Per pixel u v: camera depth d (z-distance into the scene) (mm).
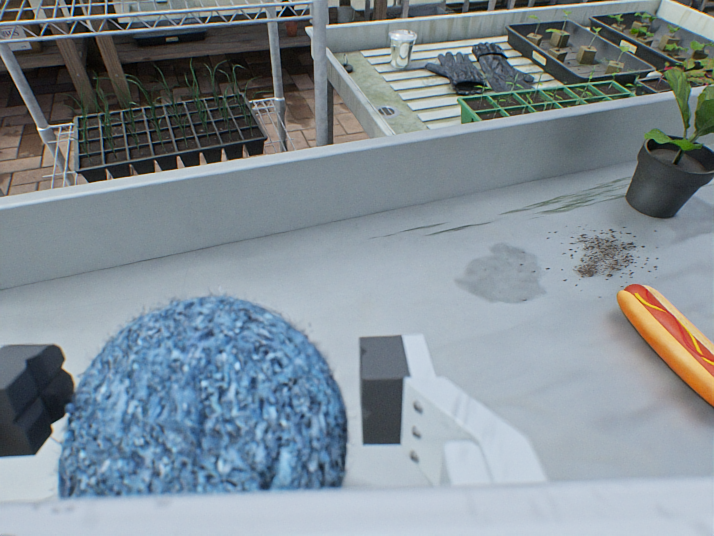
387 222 585
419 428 86
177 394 89
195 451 84
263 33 2636
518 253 555
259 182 502
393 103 1105
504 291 511
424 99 1126
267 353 95
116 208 464
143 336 98
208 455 84
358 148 518
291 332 100
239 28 2674
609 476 375
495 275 528
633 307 465
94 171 990
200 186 480
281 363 94
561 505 52
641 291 474
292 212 547
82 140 1049
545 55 1217
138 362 92
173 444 85
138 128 1108
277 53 1233
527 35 1336
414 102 1102
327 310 482
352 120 2469
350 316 478
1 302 472
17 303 472
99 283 495
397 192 584
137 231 491
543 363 448
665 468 382
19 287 487
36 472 359
